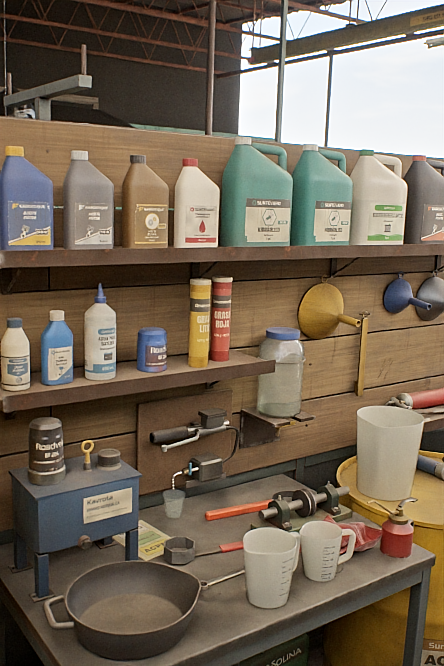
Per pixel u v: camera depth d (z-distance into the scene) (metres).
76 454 1.830
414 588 1.800
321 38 6.880
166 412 1.955
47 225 1.534
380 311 2.414
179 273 1.913
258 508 1.992
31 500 1.489
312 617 1.545
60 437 1.538
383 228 2.119
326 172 1.952
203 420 1.931
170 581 1.537
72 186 1.560
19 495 1.550
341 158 2.039
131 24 12.062
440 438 2.803
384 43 9.860
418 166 2.217
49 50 11.331
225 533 1.858
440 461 2.394
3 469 1.720
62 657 1.337
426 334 2.584
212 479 2.022
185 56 12.777
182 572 1.522
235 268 2.020
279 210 1.871
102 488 1.555
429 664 1.970
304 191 1.944
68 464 1.655
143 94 12.434
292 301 2.170
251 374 1.860
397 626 1.983
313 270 2.198
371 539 1.822
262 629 1.459
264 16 12.503
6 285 1.634
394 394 2.540
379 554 1.775
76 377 1.692
